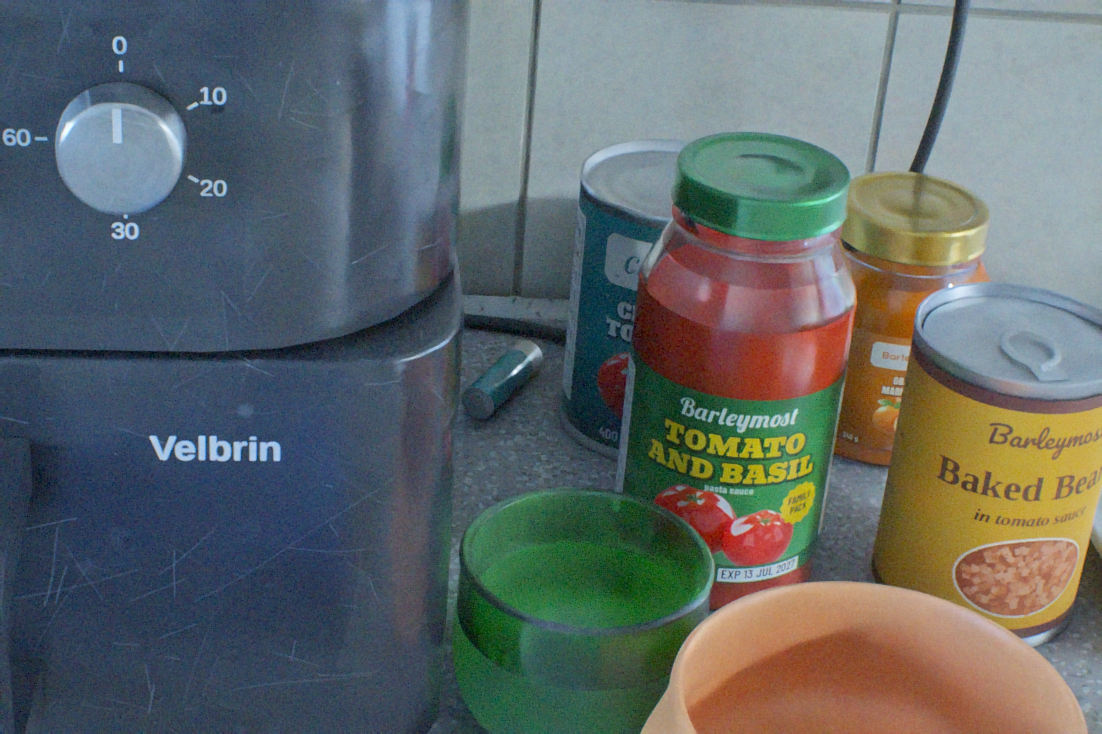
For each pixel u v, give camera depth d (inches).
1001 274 37.28
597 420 33.05
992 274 37.27
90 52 20.06
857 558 31.27
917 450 28.76
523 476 32.57
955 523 28.64
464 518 31.44
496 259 36.73
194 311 21.55
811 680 27.18
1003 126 35.85
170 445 22.30
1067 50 35.21
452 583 29.99
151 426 22.18
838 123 35.71
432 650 24.80
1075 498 28.47
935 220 32.15
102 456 22.31
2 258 21.05
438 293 23.53
